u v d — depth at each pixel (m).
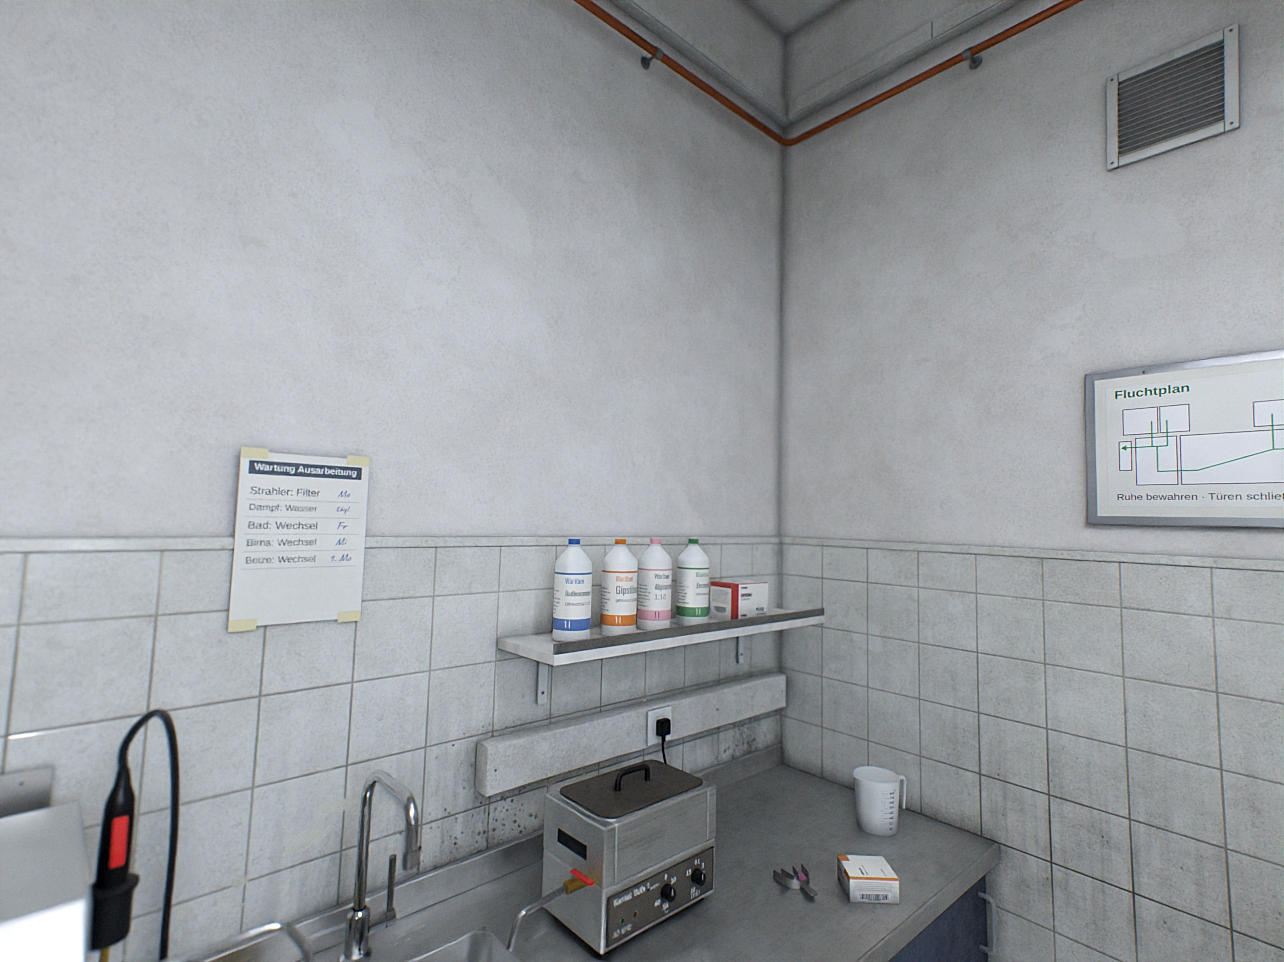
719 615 1.765
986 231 1.725
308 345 1.192
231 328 1.112
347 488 1.215
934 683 1.739
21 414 0.939
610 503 1.663
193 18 1.096
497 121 1.477
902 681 1.803
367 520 1.251
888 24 1.980
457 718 1.354
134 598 1.008
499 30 1.490
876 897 1.334
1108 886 1.445
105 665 0.984
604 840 1.145
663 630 1.457
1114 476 1.470
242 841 1.094
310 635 1.171
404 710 1.280
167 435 1.048
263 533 1.121
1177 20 1.465
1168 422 1.408
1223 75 1.400
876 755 1.845
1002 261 1.691
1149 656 1.414
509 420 1.470
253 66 1.152
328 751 1.185
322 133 1.223
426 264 1.350
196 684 1.057
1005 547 1.633
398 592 1.279
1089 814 1.476
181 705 1.043
